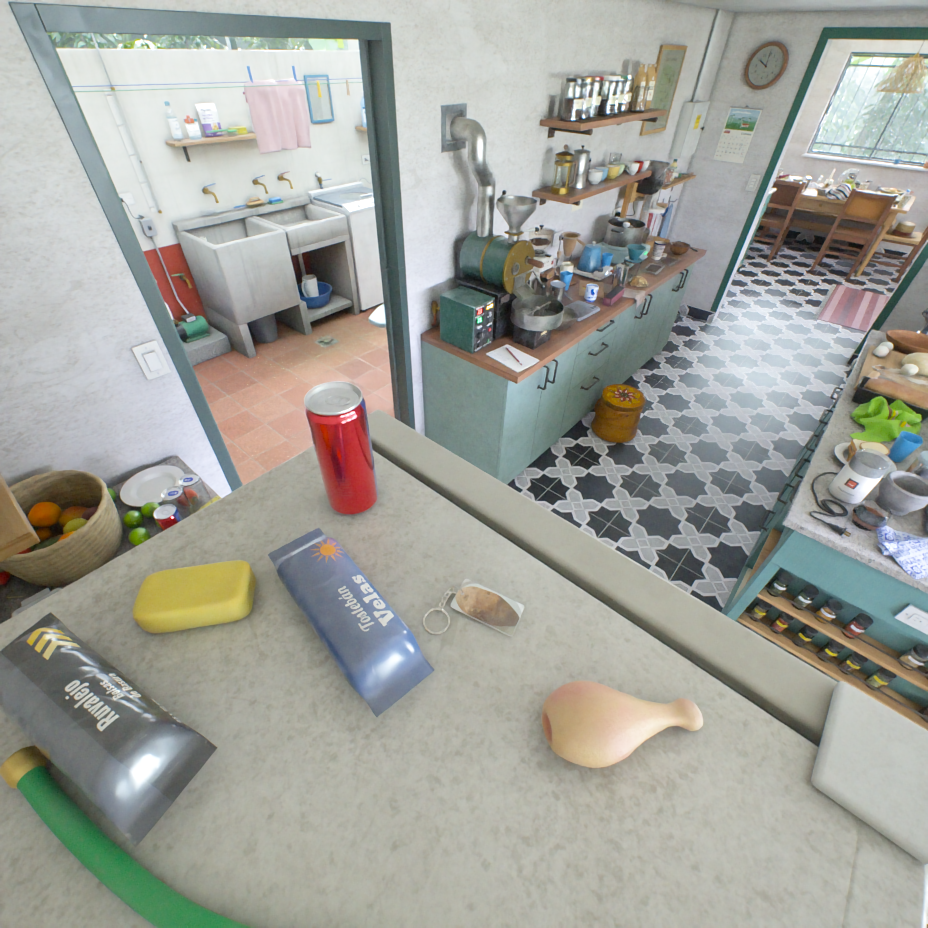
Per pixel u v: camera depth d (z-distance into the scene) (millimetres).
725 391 3646
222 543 486
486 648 407
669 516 2664
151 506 1405
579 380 2810
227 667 391
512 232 2069
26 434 1307
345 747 348
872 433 1801
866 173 5822
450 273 2339
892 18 2936
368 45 1595
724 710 372
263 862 299
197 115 3372
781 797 329
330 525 507
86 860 287
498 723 362
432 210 2060
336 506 505
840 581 1504
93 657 352
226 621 415
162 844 304
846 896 292
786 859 304
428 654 402
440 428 2681
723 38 3423
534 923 280
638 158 3277
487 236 2168
